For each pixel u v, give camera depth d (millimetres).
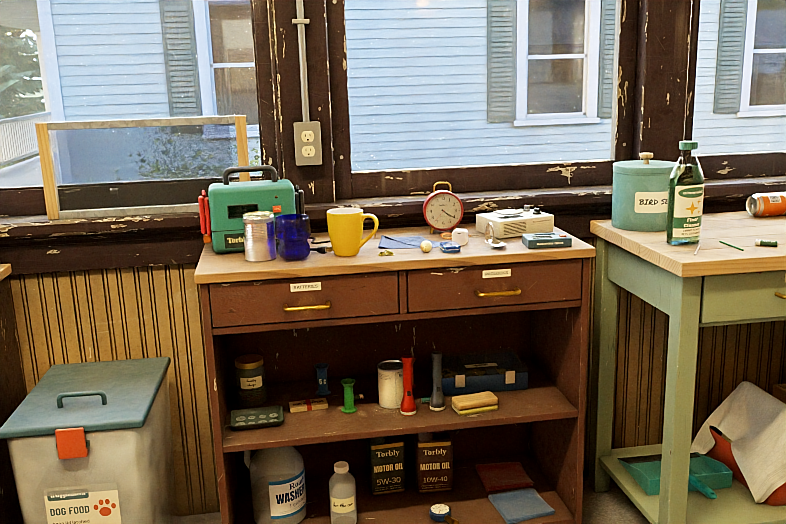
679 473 1910
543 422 2307
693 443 2414
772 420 2140
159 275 2156
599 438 2353
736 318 1833
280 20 2054
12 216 2109
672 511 1932
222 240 1933
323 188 2175
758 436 2171
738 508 2075
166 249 2124
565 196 2236
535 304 1936
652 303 1972
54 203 2033
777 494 2065
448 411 2043
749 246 1884
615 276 2178
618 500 2350
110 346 2180
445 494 2240
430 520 2113
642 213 2066
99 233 2050
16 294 2104
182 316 2193
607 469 2309
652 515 2054
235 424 1991
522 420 2005
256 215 1868
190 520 2308
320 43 2084
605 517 2264
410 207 2167
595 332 2305
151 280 2156
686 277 1789
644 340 2454
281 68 2082
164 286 2165
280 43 2067
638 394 2496
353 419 2011
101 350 2178
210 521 2300
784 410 2112
